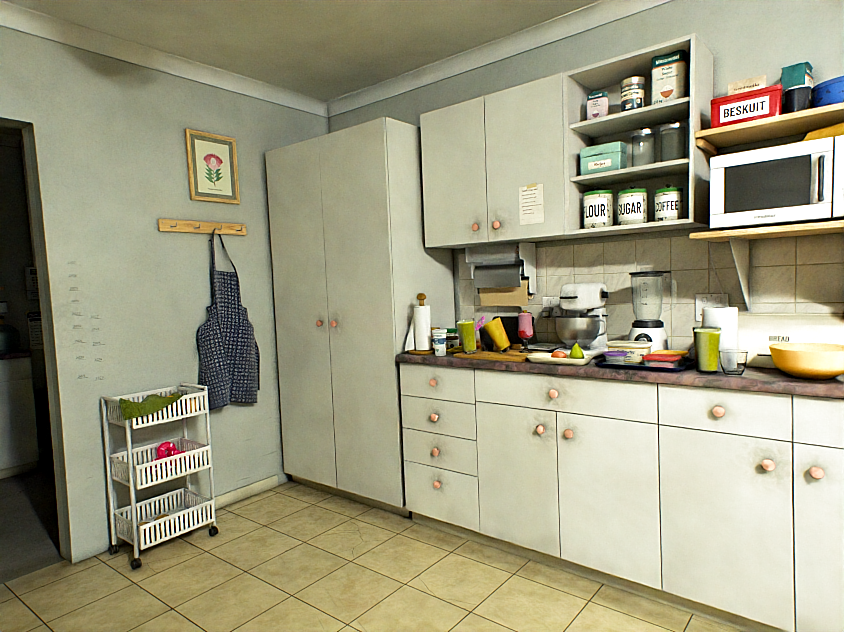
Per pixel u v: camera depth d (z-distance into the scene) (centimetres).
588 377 219.2
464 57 305.8
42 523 315.1
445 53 303.0
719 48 232.5
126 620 218.1
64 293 261.2
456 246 301.1
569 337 241.4
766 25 222.0
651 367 204.0
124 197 281.0
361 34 276.2
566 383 225.2
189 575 249.0
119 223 279.3
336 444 320.5
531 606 214.3
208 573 249.8
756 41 224.4
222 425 324.3
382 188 281.8
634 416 209.0
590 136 261.6
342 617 212.2
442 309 317.4
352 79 335.2
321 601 223.4
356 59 306.1
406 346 284.3
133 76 284.2
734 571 192.3
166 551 272.9
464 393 258.0
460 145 278.2
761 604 188.1
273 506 321.3
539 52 282.0
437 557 254.2
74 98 264.0
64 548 271.4
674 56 222.8
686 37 212.4
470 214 277.7
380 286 288.2
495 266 293.8
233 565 255.7
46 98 255.5
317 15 255.7
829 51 210.7
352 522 295.0
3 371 391.6
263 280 344.5
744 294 224.1
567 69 273.5
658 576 208.6
